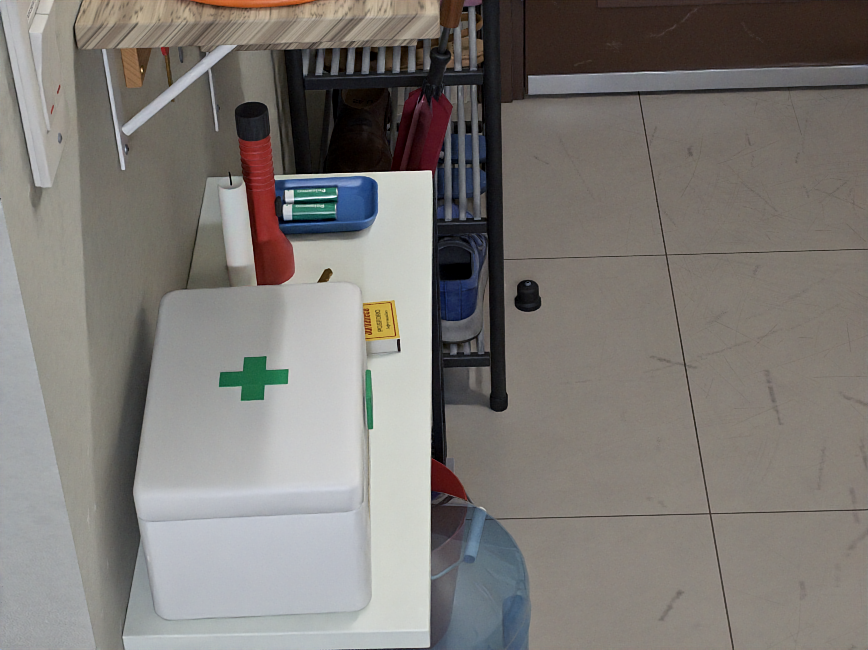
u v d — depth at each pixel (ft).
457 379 8.902
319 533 4.008
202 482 3.950
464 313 8.513
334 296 4.468
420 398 4.765
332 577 4.089
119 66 4.308
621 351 9.026
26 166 3.386
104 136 4.110
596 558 7.897
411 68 7.651
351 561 4.061
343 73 7.665
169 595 4.107
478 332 8.605
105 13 3.840
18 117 3.337
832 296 9.317
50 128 3.412
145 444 4.058
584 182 10.241
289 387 4.196
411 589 4.220
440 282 8.438
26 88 3.308
